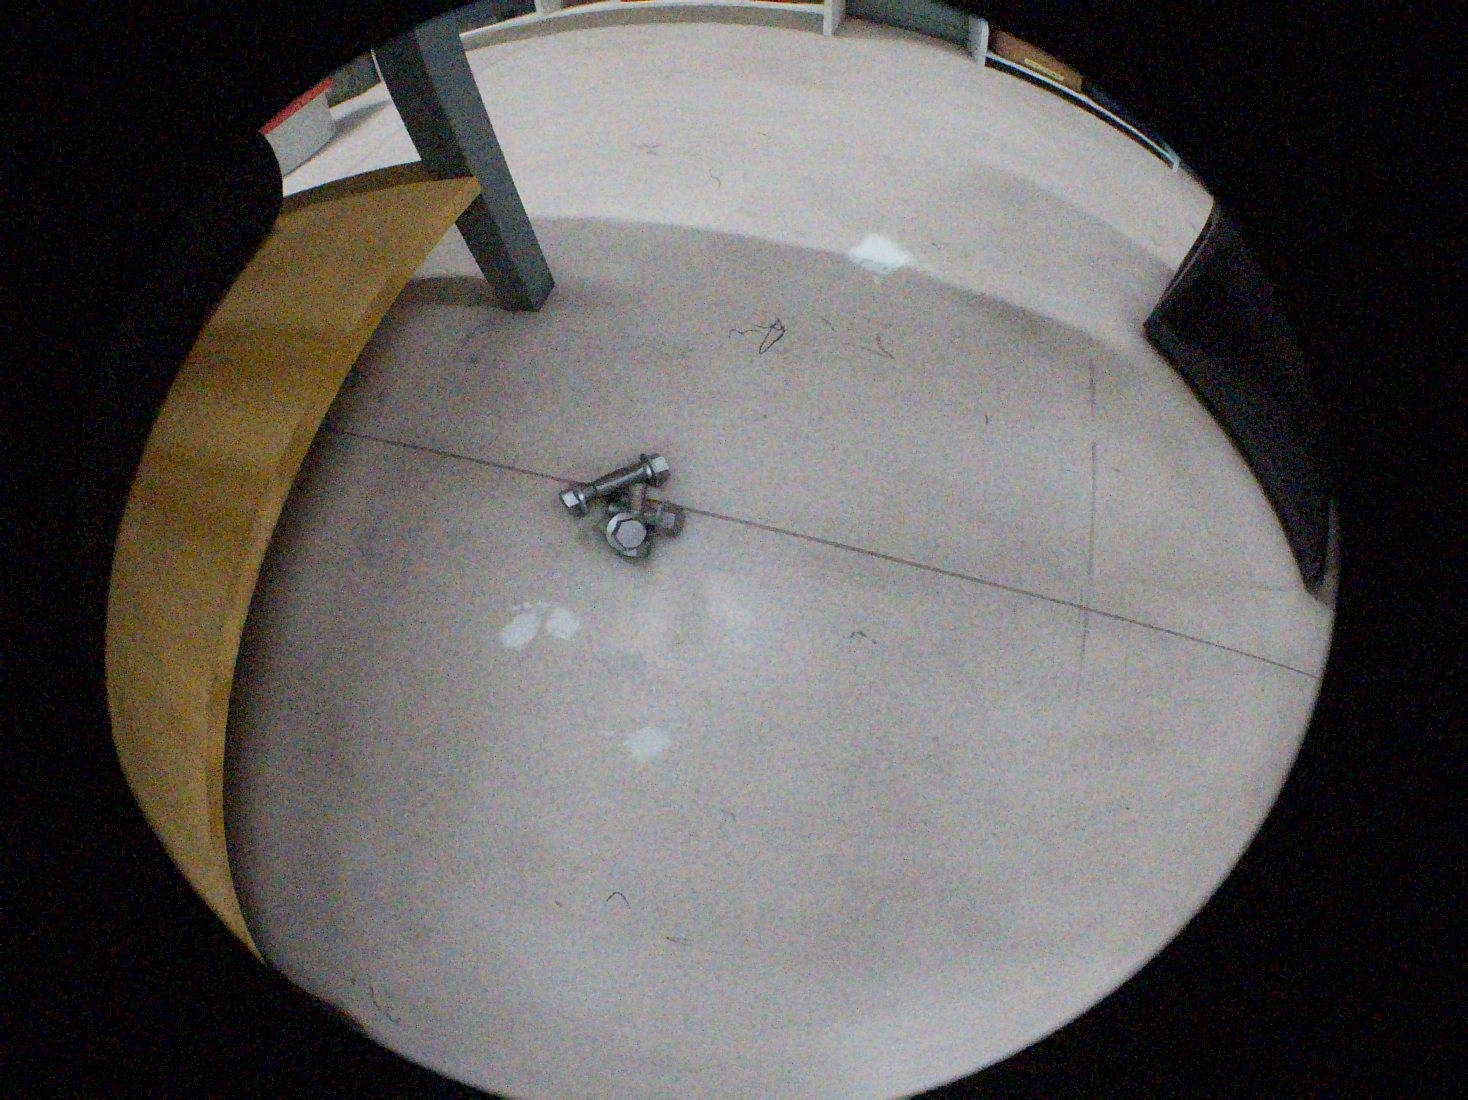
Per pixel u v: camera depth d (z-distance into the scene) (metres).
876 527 0.398
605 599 0.392
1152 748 0.334
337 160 0.642
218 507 0.233
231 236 0.228
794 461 0.415
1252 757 0.308
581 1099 0.246
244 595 0.229
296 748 0.366
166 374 0.245
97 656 0.184
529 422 0.435
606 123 0.570
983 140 0.550
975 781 0.343
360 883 0.331
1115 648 0.361
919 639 0.374
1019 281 0.462
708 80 0.606
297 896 0.321
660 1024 0.294
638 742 0.363
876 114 0.564
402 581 0.403
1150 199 0.538
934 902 0.317
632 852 0.342
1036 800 0.334
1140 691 0.349
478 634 0.389
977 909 0.311
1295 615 0.343
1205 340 0.405
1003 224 0.489
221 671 0.213
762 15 0.687
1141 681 0.351
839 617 0.382
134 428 0.216
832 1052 0.273
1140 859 0.302
